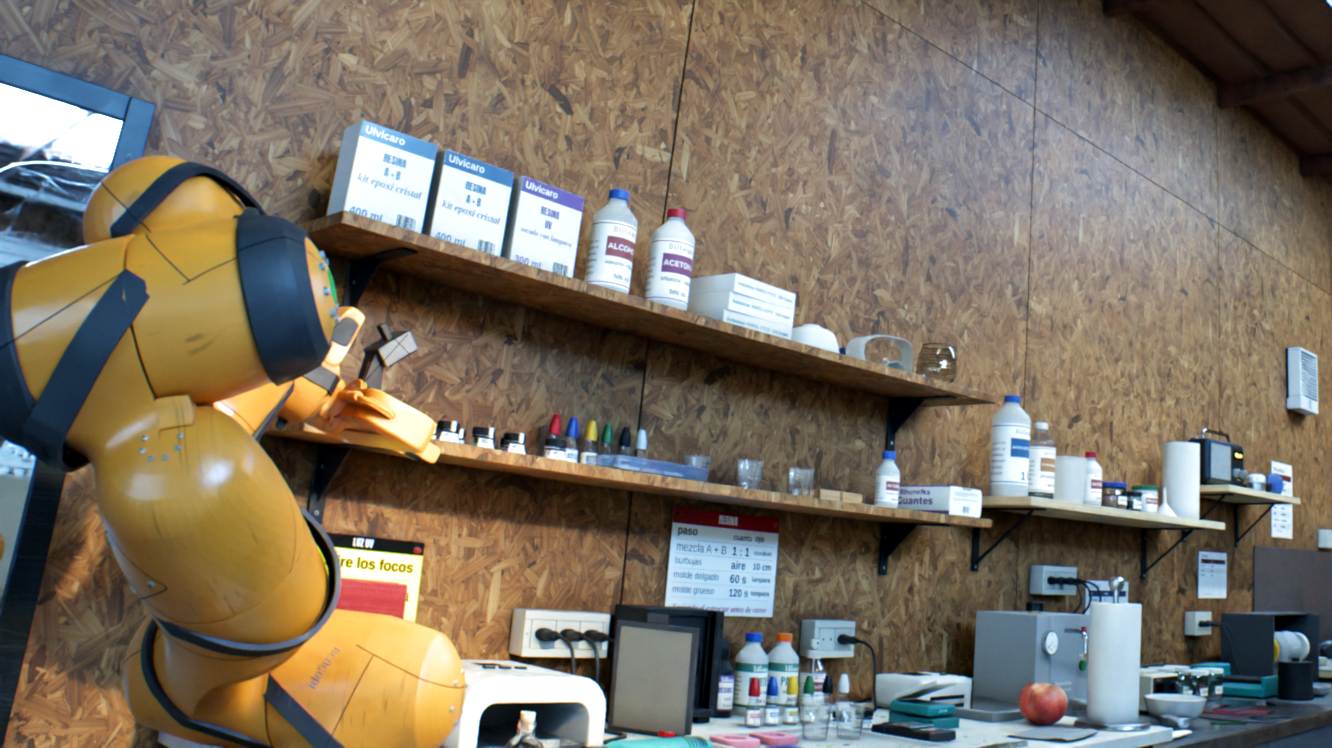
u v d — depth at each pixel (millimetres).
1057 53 3419
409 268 1658
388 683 769
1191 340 3884
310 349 654
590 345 1969
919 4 2895
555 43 1994
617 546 1949
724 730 1823
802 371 2302
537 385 1870
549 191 1790
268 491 643
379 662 775
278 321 633
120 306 590
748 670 2033
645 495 2015
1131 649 2166
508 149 1888
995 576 2816
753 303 2082
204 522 597
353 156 1535
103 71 1376
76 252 608
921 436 2664
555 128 1972
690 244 1997
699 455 2130
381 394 1082
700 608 1987
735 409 2220
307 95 1610
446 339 1747
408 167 1594
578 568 1877
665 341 2081
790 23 2501
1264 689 3253
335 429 1112
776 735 1740
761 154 2376
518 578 1782
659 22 2198
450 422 1568
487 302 1816
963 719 2187
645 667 1728
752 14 2409
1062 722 2207
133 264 606
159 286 604
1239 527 4008
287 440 1516
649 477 1786
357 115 1672
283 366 647
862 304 2565
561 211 1805
